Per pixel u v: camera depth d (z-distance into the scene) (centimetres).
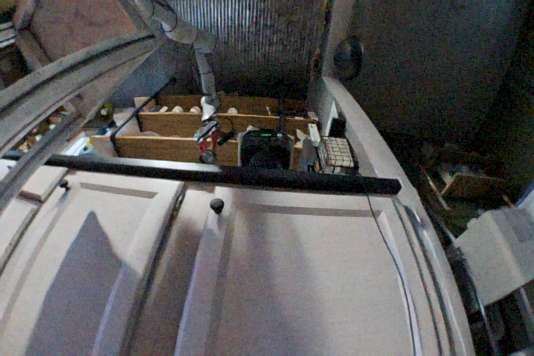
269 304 30.1
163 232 38.6
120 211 41.3
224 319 27.8
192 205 45.7
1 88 133.6
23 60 155.4
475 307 46.1
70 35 29.7
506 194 127.8
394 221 42.0
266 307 29.7
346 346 24.6
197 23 157.3
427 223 48.8
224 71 189.1
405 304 28.6
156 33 32.8
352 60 105.5
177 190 46.6
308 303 30.3
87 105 38.5
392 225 41.2
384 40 142.1
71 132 37.0
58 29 28.1
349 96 115.4
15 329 16.0
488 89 145.8
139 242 35.5
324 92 135.3
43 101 13.1
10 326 15.8
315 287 32.4
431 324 24.4
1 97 8.9
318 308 29.6
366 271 34.3
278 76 190.4
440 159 145.0
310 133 131.1
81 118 40.1
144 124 149.6
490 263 45.8
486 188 124.0
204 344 24.0
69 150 154.0
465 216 116.1
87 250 33.0
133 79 193.9
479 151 182.0
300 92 200.2
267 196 46.4
